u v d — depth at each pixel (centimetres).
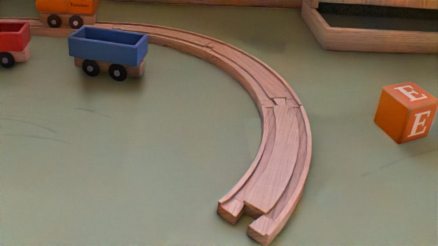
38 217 20.0
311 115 32.9
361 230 19.7
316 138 29.4
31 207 20.7
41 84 36.1
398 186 23.2
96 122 30.6
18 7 59.7
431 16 59.6
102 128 29.9
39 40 46.9
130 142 28.3
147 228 20.2
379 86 38.2
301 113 31.4
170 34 48.3
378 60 44.9
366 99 35.5
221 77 39.8
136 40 39.2
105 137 28.7
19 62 40.4
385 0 58.3
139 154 27.0
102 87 36.5
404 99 28.0
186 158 26.8
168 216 21.2
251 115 32.8
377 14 60.3
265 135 28.0
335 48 47.6
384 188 23.2
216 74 40.5
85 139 28.2
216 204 22.4
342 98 35.8
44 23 49.8
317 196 22.9
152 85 37.5
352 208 21.6
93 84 36.9
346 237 19.3
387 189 23.0
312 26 53.9
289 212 20.7
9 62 38.4
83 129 29.5
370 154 27.1
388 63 44.0
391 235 19.0
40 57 42.1
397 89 29.7
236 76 39.3
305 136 28.3
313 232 19.9
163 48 46.7
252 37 51.6
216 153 27.5
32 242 18.1
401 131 27.6
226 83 38.6
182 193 23.3
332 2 59.2
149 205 22.1
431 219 19.7
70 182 23.4
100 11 59.8
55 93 34.7
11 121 29.5
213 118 32.2
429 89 37.2
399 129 27.8
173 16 59.0
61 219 20.2
